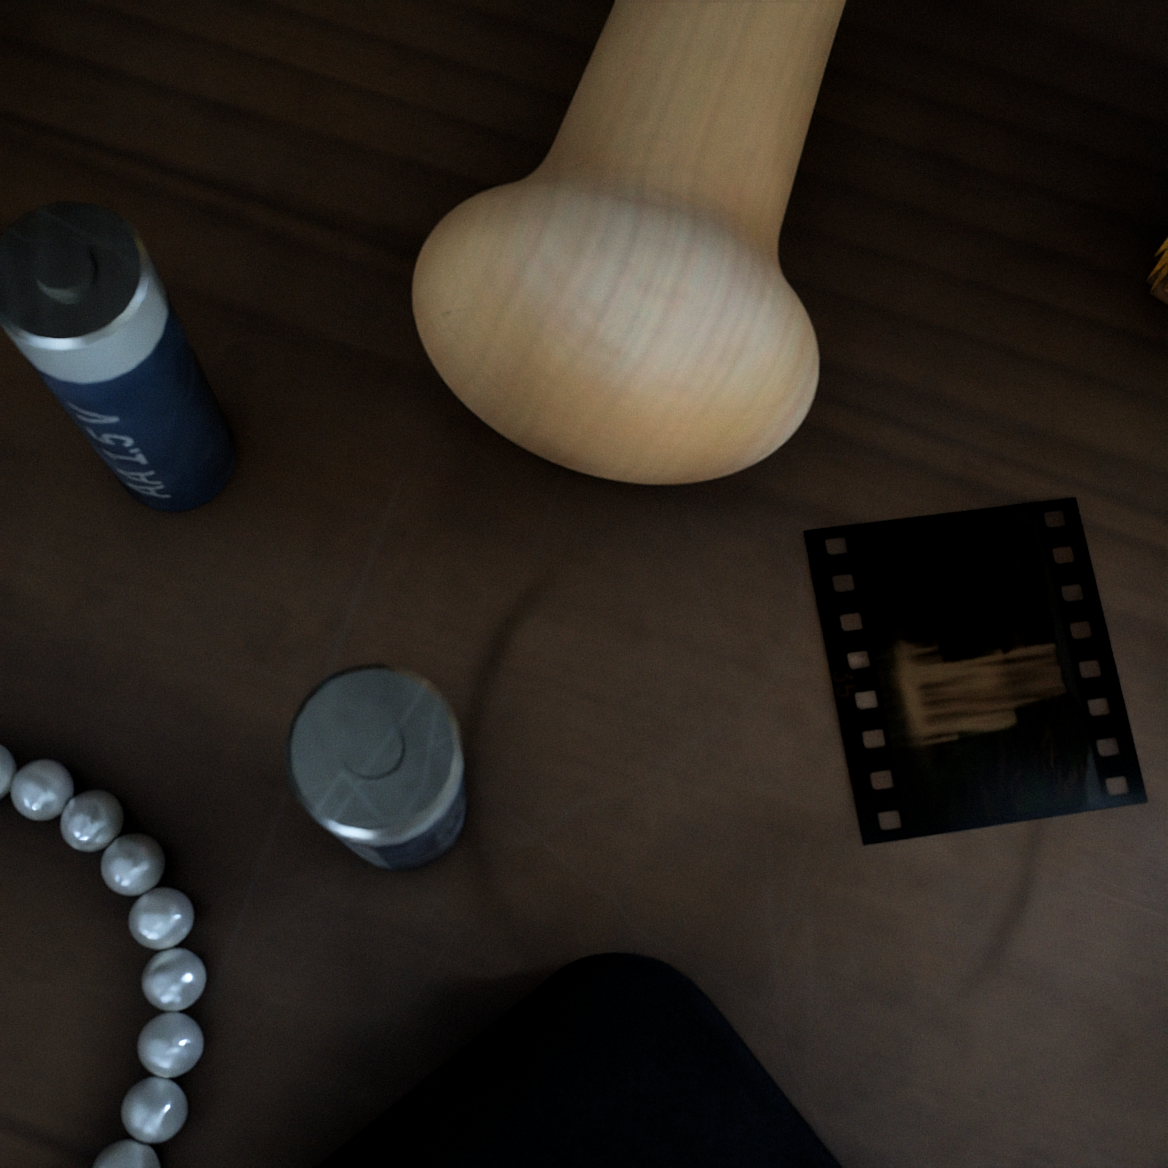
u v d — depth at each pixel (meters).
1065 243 0.188
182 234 0.179
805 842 0.166
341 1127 0.154
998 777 0.169
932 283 0.185
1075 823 0.168
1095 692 0.172
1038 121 0.193
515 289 0.137
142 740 0.163
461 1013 0.158
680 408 0.141
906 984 0.162
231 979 0.157
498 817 0.164
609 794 0.165
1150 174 0.192
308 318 0.178
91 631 0.166
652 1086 0.130
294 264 0.179
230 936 0.158
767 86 0.151
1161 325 0.186
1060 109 0.194
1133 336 0.186
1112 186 0.191
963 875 0.166
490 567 0.171
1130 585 0.177
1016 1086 0.160
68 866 0.159
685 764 0.167
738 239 0.141
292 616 0.168
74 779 0.161
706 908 0.163
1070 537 0.177
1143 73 0.196
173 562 0.168
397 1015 0.157
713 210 0.143
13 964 0.156
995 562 0.176
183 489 0.163
